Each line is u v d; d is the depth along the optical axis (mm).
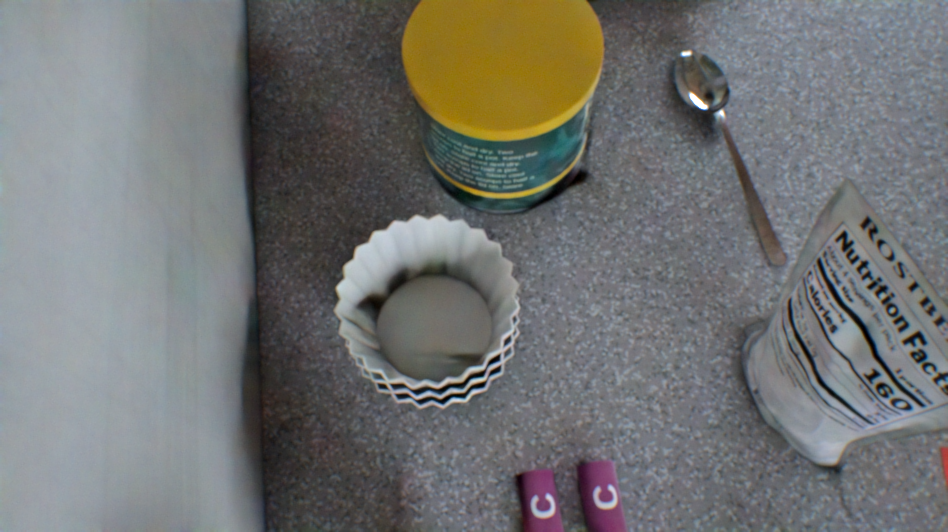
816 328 485
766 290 634
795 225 654
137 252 422
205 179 559
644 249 651
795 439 558
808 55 714
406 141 698
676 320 628
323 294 648
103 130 401
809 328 490
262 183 688
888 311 441
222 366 539
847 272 457
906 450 584
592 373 615
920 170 668
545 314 634
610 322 629
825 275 471
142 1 483
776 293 633
